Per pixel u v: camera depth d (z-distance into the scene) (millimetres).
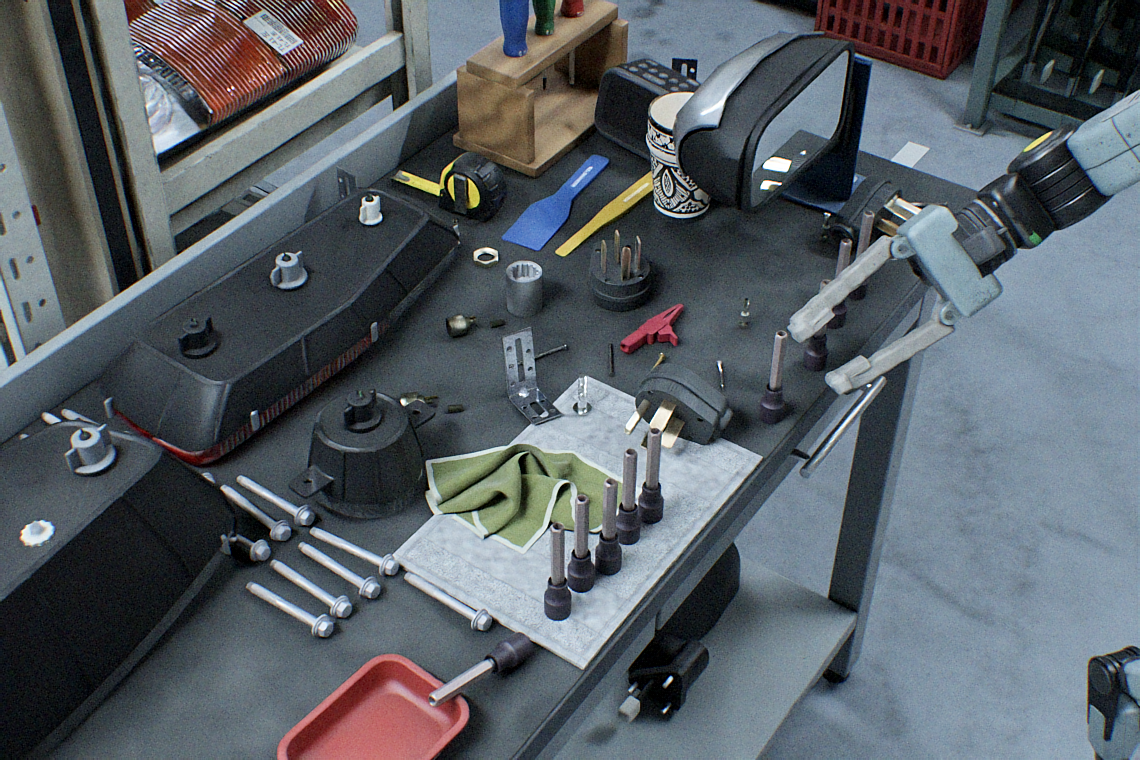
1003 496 2501
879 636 2277
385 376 1438
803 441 1530
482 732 1132
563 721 1169
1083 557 2400
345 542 1263
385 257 1460
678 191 1596
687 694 1975
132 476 1119
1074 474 2541
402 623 1210
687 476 1332
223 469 1342
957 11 3405
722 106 1377
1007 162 3262
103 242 1438
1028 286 2932
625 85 1703
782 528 2443
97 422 1387
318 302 1406
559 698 1156
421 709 1144
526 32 1700
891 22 3520
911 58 3540
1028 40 3494
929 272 1352
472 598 1225
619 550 1236
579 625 1205
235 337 1365
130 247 1471
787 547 2412
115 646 1139
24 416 1374
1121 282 2942
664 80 1694
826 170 1650
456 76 1747
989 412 2657
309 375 1380
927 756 2117
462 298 1530
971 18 3511
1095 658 1921
